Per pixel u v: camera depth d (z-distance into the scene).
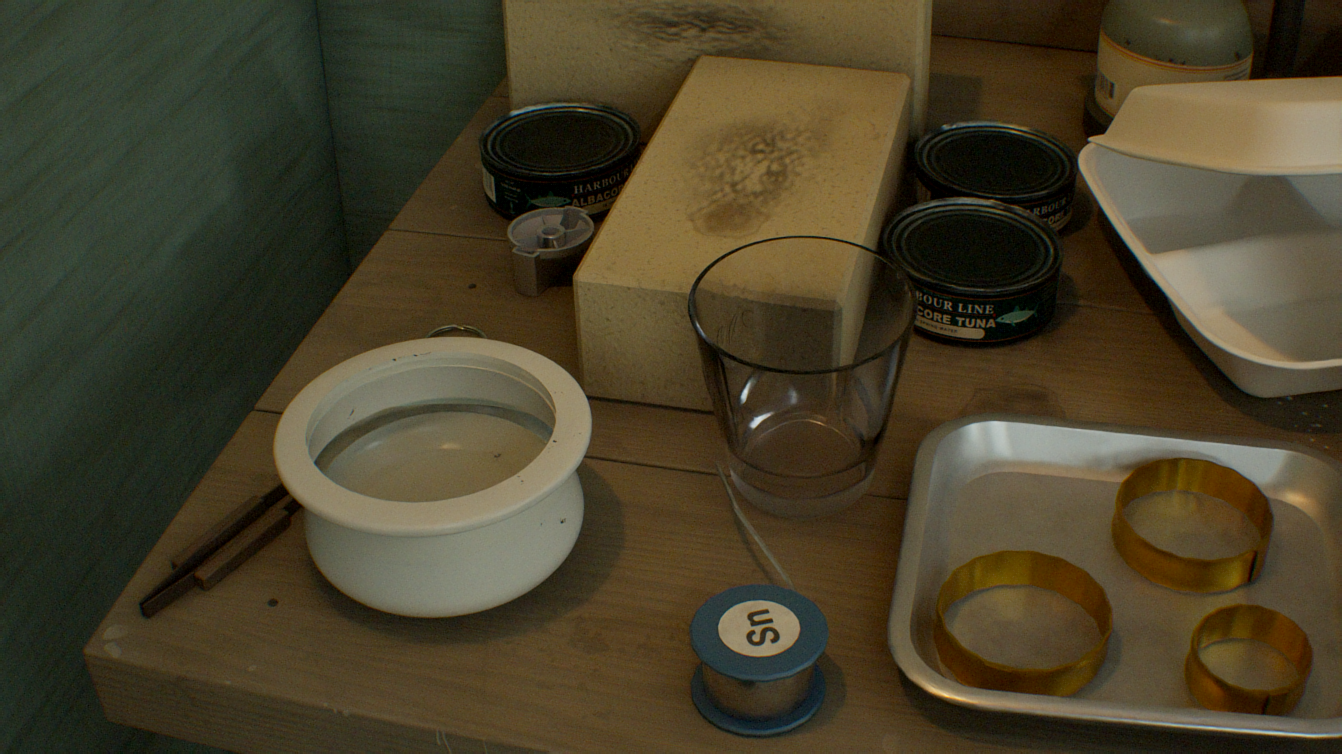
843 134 0.790
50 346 0.886
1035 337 0.759
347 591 0.603
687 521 0.658
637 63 0.892
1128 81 0.876
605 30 0.885
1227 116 0.676
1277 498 0.653
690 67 0.887
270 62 1.108
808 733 0.563
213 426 1.096
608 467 0.687
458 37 1.151
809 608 0.571
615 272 0.690
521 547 0.598
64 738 0.936
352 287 0.808
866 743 0.558
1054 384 0.728
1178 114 0.719
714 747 0.559
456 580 0.591
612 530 0.654
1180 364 0.739
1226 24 0.849
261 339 1.154
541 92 0.916
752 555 0.640
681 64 0.887
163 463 1.033
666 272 0.689
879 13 0.844
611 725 0.568
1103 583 0.616
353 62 1.183
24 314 0.856
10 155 0.821
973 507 0.656
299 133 1.170
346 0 1.155
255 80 1.090
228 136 1.064
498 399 0.666
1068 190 0.819
